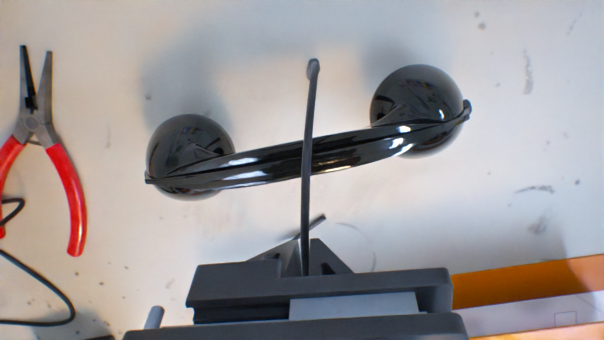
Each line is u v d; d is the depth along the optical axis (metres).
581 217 0.329
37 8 0.299
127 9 0.297
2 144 0.335
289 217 0.342
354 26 0.292
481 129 0.311
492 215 0.333
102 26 0.301
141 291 0.373
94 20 0.300
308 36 0.296
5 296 0.383
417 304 0.137
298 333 0.124
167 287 0.371
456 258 0.347
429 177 0.325
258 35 0.298
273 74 0.306
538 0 0.281
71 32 0.304
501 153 0.316
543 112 0.305
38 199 0.349
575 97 0.300
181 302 0.375
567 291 0.348
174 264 0.363
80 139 0.330
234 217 0.345
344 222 0.341
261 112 0.315
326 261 0.181
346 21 0.292
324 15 0.291
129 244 0.358
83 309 0.383
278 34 0.297
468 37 0.291
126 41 0.304
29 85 0.311
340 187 0.332
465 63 0.297
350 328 0.123
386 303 0.132
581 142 0.310
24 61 0.304
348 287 0.136
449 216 0.335
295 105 0.312
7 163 0.330
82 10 0.298
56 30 0.304
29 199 0.349
